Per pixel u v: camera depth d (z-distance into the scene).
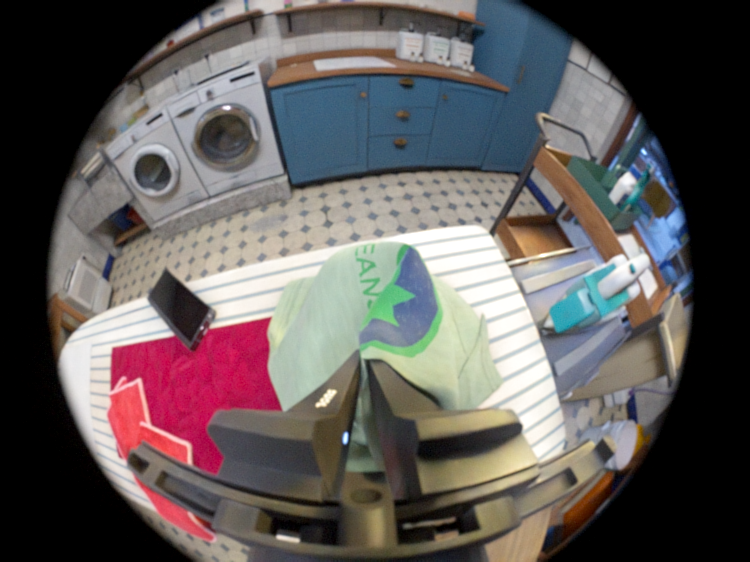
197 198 1.349
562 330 0.252
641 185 0.287
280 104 0.982
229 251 1.390
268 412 0.052
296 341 0.192
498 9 0.541
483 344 0.231
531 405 0.223
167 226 1.356
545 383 0.234
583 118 0.870
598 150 0.885
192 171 1.144
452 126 1.349
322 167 1.489
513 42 0.698
